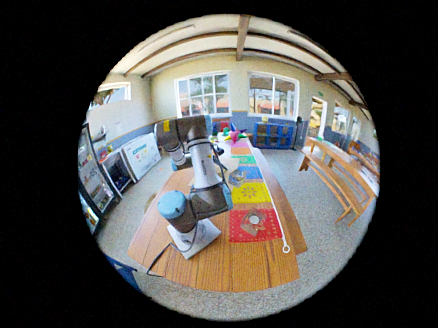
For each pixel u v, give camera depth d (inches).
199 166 10.26
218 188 10.49
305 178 66.60
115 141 52.40
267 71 76.00
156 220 14.79
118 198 48.00
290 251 9.84
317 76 58.32
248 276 7.85
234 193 21.38
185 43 33.43
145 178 72.79
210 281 7.28
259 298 12.45
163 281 15.50
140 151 70.01
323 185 56.91
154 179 71.73
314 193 52.19
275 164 86.40
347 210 22.80
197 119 9.87
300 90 82.30
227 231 14.16
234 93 94.88
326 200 44.77
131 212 41.18
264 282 6.66
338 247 16.89
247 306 9.80
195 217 9.51
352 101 49.69
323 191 51.89
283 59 57.43
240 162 32.92
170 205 8.66
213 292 16.00
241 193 21.29
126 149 52.90
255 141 113.33
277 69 72.24
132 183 65.82
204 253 10.95
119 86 35.01
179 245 11.13
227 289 6.28
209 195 9.96
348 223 23.78
